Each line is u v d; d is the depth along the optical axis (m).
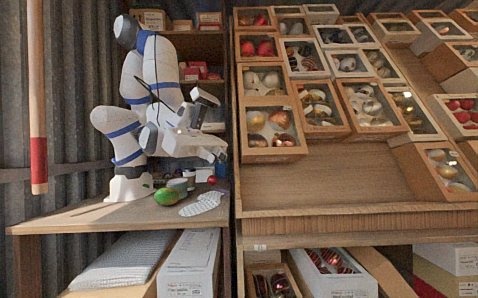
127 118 0.520
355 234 0.399
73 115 0.588
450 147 0.481
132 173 0.534
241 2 0.918
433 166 0.488
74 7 0.599
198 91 0.304
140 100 0.546
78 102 0.602
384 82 0.600
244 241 0.383
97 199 0.547
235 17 0.725
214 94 0.928
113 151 0.768
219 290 0.540
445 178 0.471
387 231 0.408
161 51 0.413
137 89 0.528
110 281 0.476
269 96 0.518
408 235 0.388
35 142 0.350
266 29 0.688
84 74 0.638
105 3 0.751
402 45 0.786
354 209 0.362
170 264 0.459
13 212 0.424
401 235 0.389
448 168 0.466
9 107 0.422
